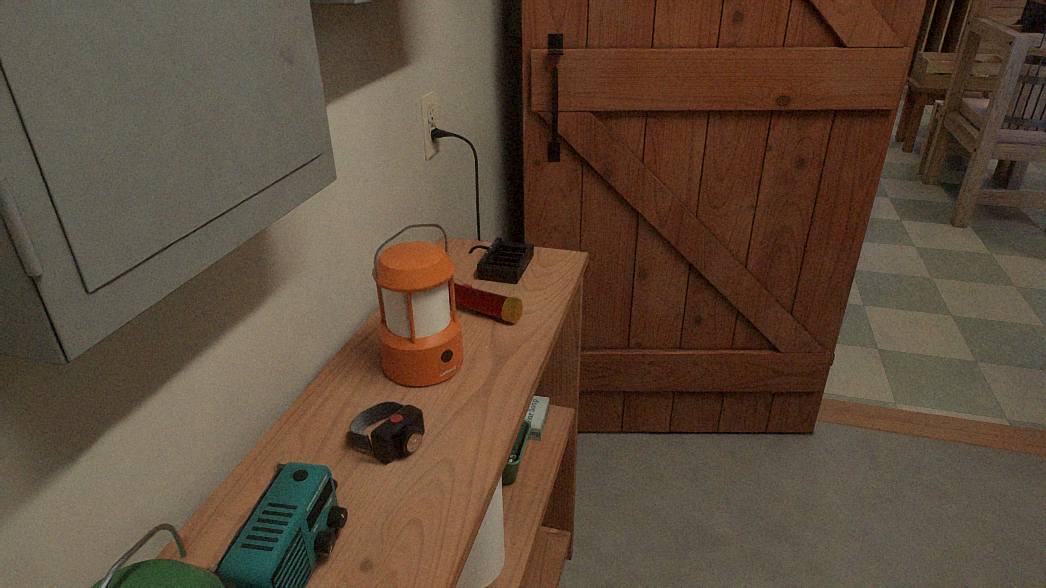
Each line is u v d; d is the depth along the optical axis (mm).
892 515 1699
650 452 1904
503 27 1575
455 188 1394
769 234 1645
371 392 868
